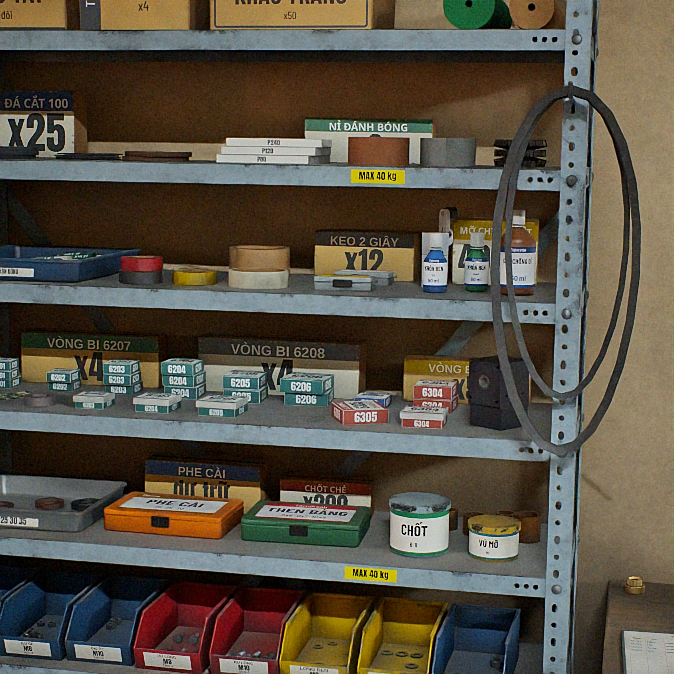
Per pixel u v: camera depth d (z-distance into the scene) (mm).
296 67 2271
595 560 2275
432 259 2008
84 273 2098
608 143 2185
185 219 2343
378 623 2210
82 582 2348
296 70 2271
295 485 2259
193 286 2060
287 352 2244
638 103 2167
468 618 2217
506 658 2033
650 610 2102
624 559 2265
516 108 2207
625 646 1911
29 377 2343
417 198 2258
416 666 2152
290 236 2309
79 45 2001
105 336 2308
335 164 2040
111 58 2296
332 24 1981
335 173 1948
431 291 2013
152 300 2028
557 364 1916
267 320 2336
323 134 2177
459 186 1915
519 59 2161
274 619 2290
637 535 2256
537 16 1880
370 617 2149
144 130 2337
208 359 2277
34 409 2112
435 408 2046
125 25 2027
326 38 1926
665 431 2225
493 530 2023
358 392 2225
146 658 2132
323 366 2233
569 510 1939
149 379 2304
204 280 2074
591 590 2283
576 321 1903
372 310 1963
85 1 2033
